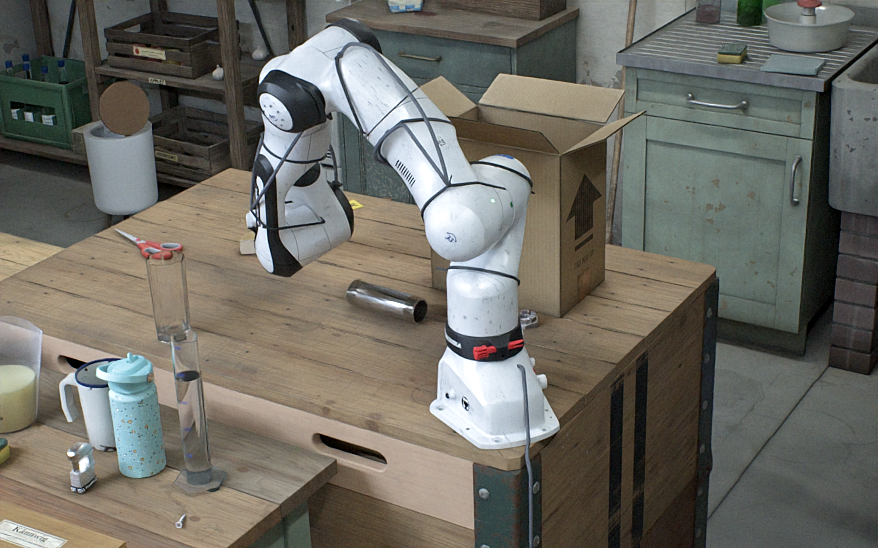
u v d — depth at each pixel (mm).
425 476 2287
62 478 2293
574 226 2583
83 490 2247
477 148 2566
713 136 4089
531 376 2252
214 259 2900
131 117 5073
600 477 2475
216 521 2169
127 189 5141
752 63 4003
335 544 2460
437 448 2251
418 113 2154
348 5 5313
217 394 2478
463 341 2248
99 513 2199
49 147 5868
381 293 2623
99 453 2358
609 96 2663
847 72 3896
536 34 4563
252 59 5516
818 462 3738
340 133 4992
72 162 5752
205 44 5320
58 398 2530
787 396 4052
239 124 5213
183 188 5704
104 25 6013
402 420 2298
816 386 4098
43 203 5608
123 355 2573
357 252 2907
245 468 2301
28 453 2365
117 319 2666
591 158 2588
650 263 2810
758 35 4257
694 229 4240
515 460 2187
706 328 2779
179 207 3163
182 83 5275
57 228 5371
